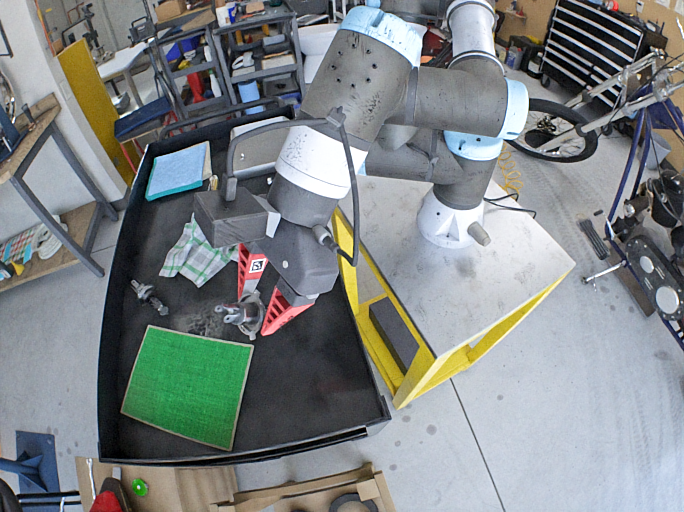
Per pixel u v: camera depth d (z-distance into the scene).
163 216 0.594
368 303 1.171
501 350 1.161
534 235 0.548
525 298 0.469
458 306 0.467
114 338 0.407
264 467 0.907
